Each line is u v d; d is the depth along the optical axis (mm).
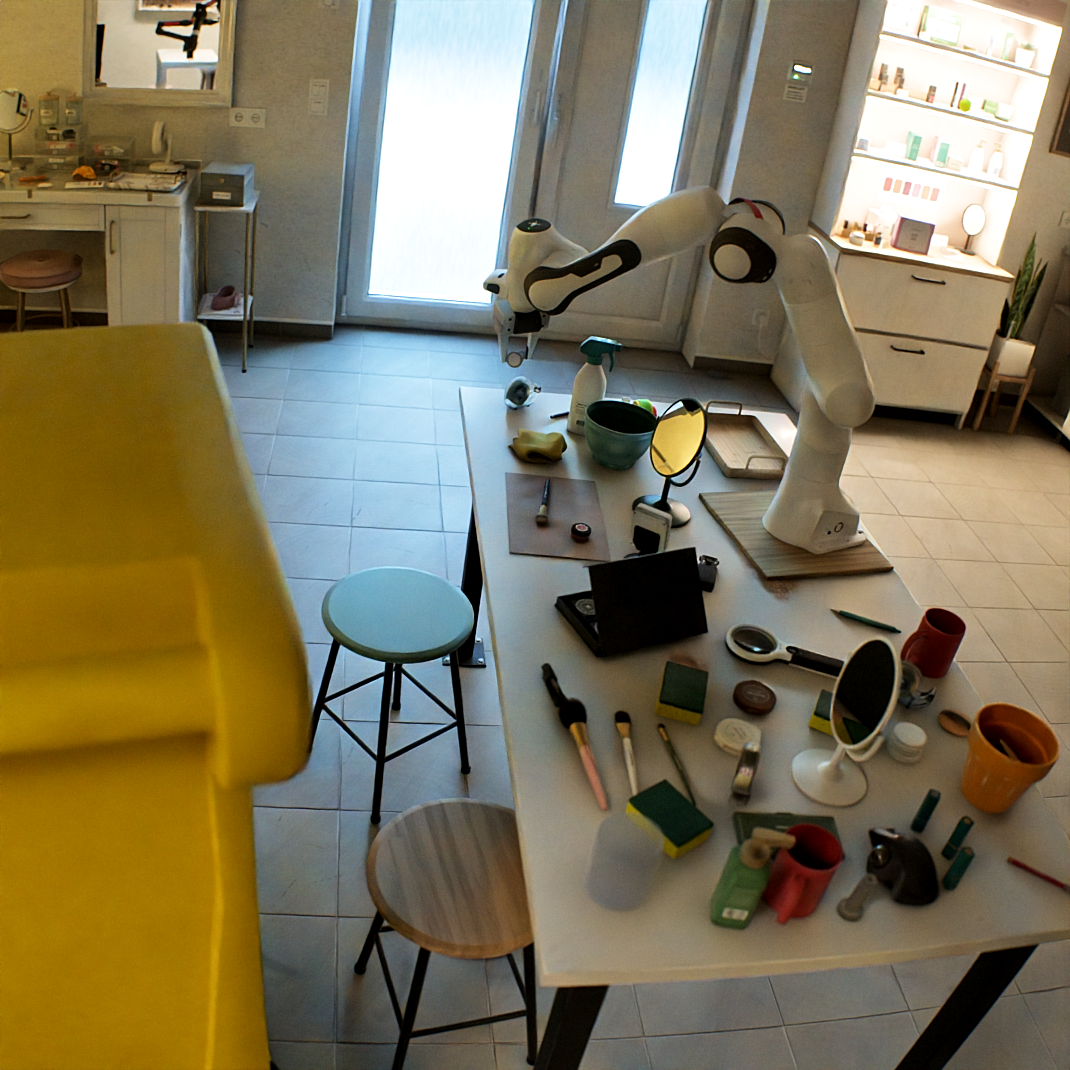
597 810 1372
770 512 2063
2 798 889
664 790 1375
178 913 1069
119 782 932
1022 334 4922
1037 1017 1966
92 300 4325
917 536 3752
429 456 3748
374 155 4274
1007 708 1474
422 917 1529
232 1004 1170
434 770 2429
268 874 2090
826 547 2017
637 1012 1922
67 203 3553
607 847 1317
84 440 954
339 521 3298
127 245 3691
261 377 4134
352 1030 1804
